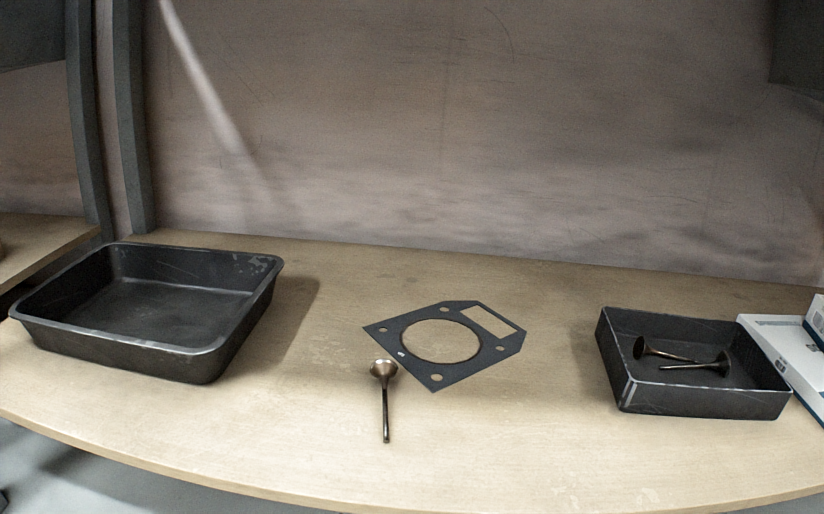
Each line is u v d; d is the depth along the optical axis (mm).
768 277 790
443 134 722
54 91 707
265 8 643
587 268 762
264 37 665
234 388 420
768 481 319
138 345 373
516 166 737
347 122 722
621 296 669
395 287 648
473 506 317
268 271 578
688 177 719
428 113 709
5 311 797
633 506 313
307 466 342
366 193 775
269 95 708
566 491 331
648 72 649
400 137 729
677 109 670
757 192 716
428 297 628
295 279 648
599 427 402
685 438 384
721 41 608
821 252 754
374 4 636
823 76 440
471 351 514
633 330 550
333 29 656
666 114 676
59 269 893
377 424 396
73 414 345
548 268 750
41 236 695
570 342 542
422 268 714
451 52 664
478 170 745
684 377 473
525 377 474
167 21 652
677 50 627
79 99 658
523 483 340
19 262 589
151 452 327
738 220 744
